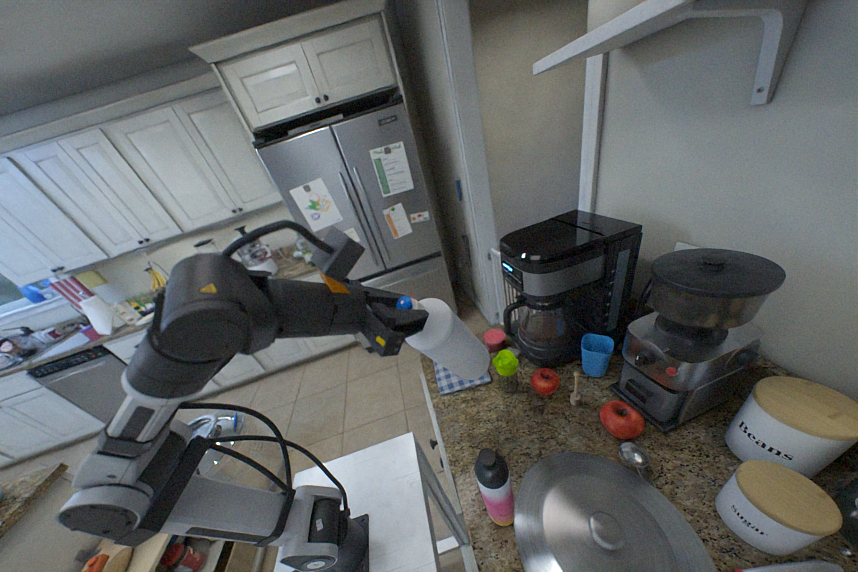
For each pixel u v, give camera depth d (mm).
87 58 1466
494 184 2631
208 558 1059
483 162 1570
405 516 508
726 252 411
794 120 358
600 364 608
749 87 387
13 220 1774
